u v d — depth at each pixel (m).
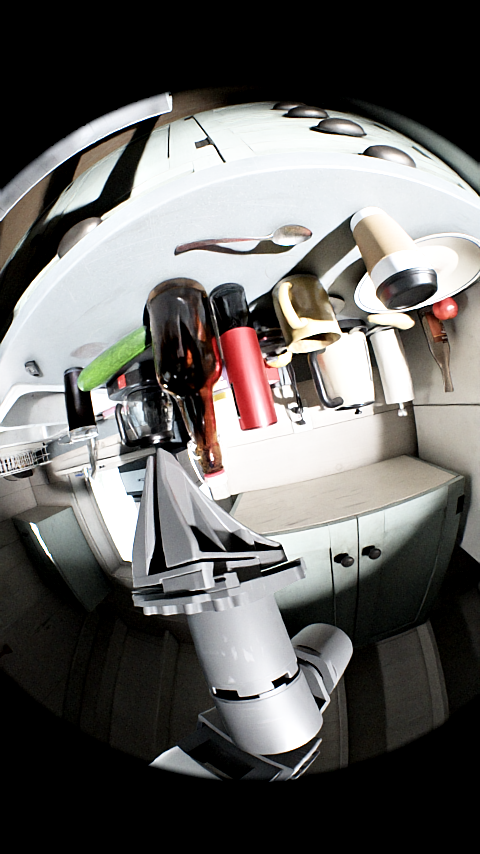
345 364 0.429
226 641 0.062
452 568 0.654
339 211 0.107
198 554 0.071
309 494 0.596
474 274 0.130
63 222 0.137
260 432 0.730
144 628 1.063
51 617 0.671
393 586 0.405
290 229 0.133
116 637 0.921
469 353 0.284
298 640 0.098
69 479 0.932
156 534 0.096
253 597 0.069
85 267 0.104
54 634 0.577
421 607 0.391
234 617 0.071
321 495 0.565
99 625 1.069
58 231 0.140
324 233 0.140
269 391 0.237
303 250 0.169
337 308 0.323
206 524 0.101
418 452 0.618
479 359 0.258
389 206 0.086
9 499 0.806
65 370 0.265
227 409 0.738
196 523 0.105
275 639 0.067
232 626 0.068
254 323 0.316
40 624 0.520
